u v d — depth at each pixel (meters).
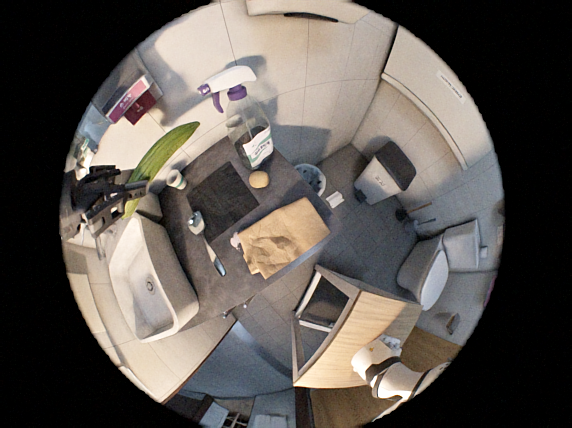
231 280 0.309
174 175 0.344
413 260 0.826
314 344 0.842
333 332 0.315
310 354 0.814
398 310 0.282
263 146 0.307
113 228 0.214
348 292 0.379
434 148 0.452
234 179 0.364
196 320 0.281
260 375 0.749
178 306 0.204
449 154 0.346
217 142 0.402
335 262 1.000
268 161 0.373
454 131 0.192
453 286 0.423
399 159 0.662
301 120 0.565
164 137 0.122
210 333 0.576
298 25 0.107
